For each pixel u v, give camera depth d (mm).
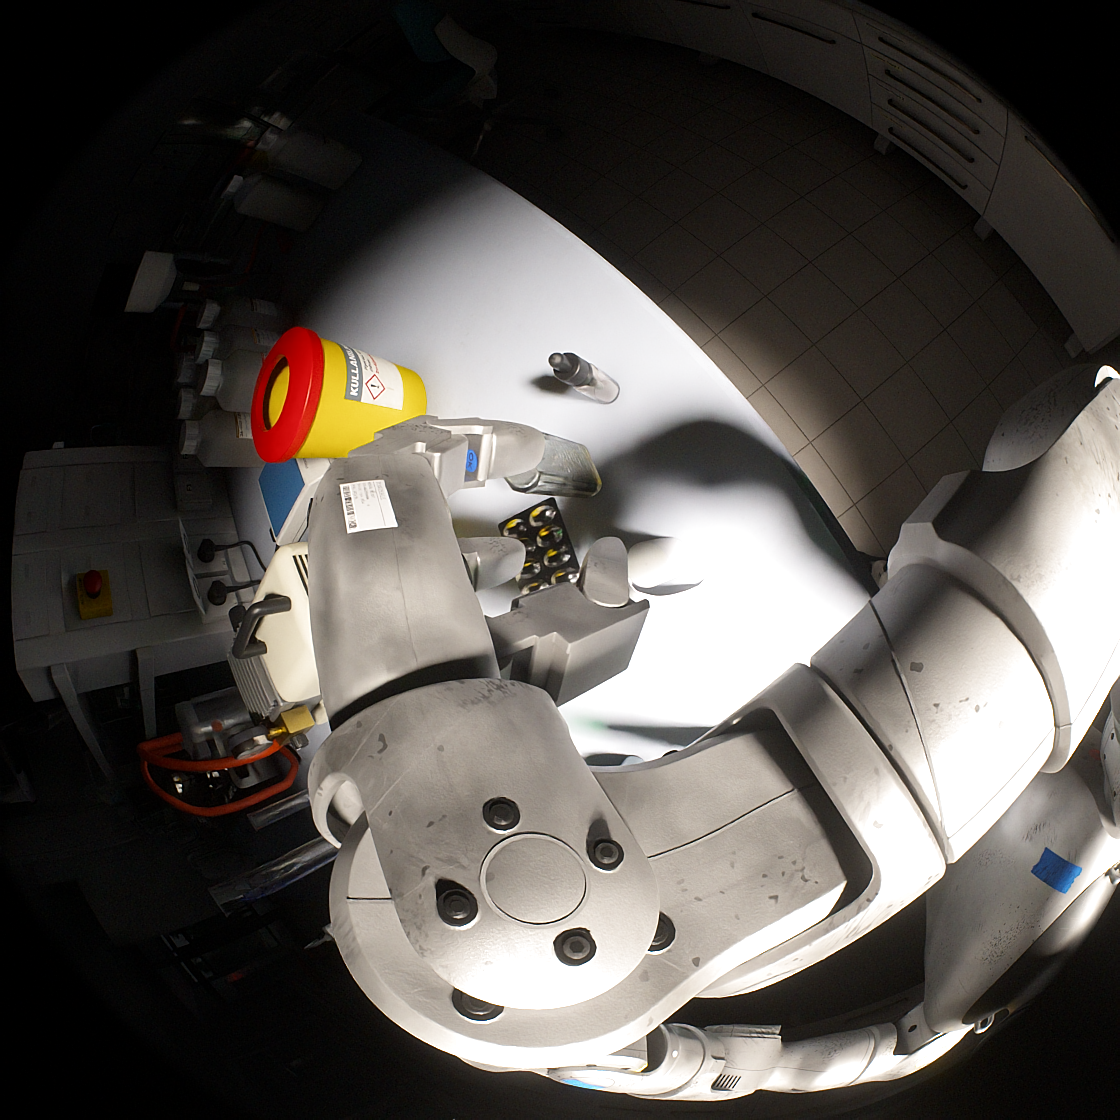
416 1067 1308
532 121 1161
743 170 969
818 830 57
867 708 54
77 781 1248
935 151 423
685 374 335
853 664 62
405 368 451
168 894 1389
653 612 361
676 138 1040
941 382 826
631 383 357
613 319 357
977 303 697
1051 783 103
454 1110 1085
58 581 348
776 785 65
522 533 417
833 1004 957
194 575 579
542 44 1169
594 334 367
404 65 1325
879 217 795
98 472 484
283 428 330
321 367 324
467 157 1459
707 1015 1266
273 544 657
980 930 88
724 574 337
